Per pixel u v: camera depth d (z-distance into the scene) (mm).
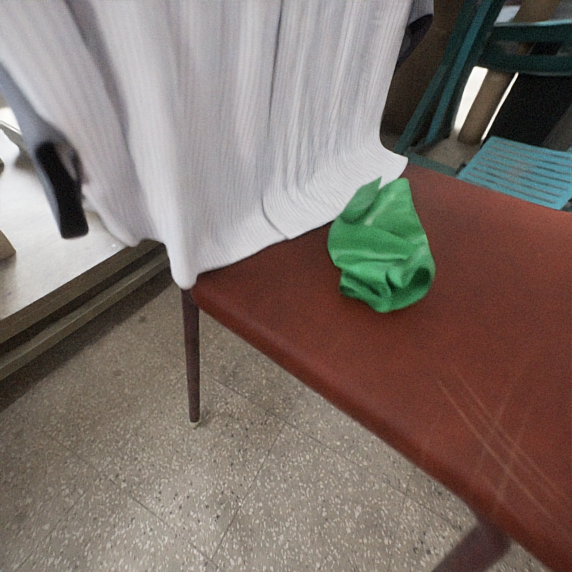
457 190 494
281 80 363
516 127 1457
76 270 690
